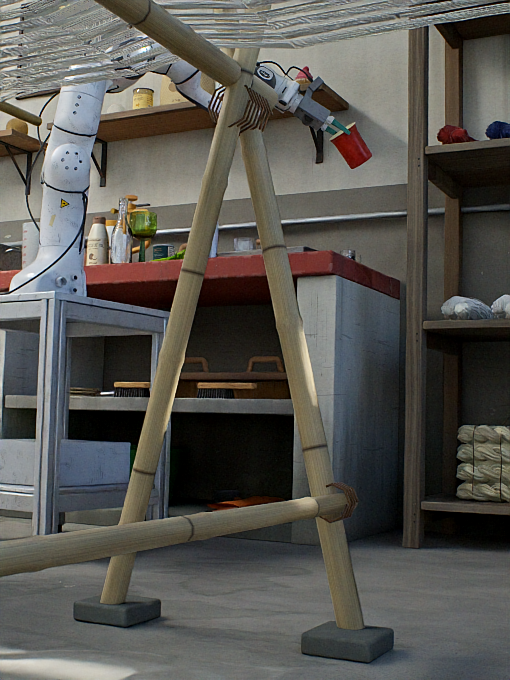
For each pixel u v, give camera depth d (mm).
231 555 2204
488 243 2795
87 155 2277
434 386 2833
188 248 1420
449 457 2739
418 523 2403
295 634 1394
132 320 2276
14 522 2744
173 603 1606
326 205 3044
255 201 1423
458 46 2820
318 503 1242
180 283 1420
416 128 2494
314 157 3078
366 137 3001
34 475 2044
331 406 2419
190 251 1415
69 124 2335
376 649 1247
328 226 3035
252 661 1229
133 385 2779
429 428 2829
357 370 2570
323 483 1336
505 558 2254
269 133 3161
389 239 2937
